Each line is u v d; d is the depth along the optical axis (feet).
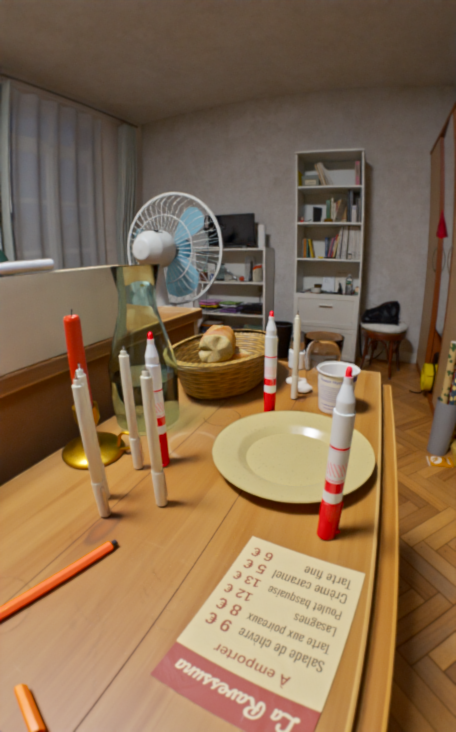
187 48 6.474
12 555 0.756
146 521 0.942
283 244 10.559
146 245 2.992
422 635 2.289
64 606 0.635
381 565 0.840
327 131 8.965
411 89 7.612
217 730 0.404
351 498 1.027
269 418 1.489
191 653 0.550
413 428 6.024
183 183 11.293
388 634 0.630
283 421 1.469
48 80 7.066
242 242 10.382
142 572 0.759
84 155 8.944
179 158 11.071
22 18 4.419
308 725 0.403
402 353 9.946
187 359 2.075
